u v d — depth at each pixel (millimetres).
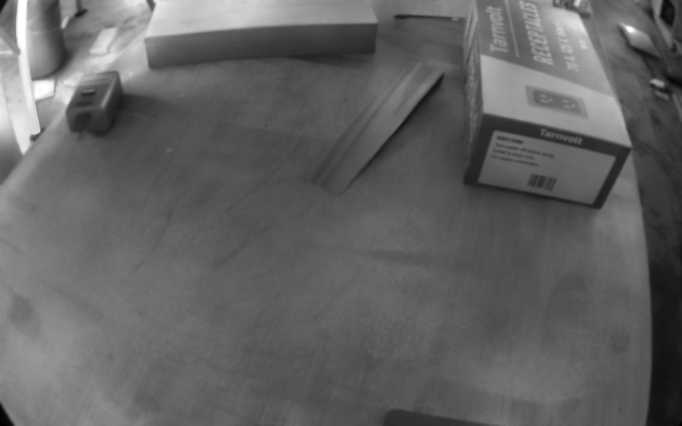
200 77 500
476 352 319
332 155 429
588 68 431
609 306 345
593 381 304
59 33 2097
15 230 355
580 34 479
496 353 318
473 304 343
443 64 540
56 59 2150
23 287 322
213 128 448
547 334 329
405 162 432
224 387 293
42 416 257
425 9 629
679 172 1946
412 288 349
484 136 380
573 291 353
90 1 2701
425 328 329
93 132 438
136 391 284
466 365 312
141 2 2642
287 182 408
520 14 490
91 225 366
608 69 579
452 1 654
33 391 268
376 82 508
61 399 270
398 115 467
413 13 618
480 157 395
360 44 533
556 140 369
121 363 295
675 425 1133
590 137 360
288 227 378
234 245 364
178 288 337
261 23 504
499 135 377
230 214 383
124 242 358
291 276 350
